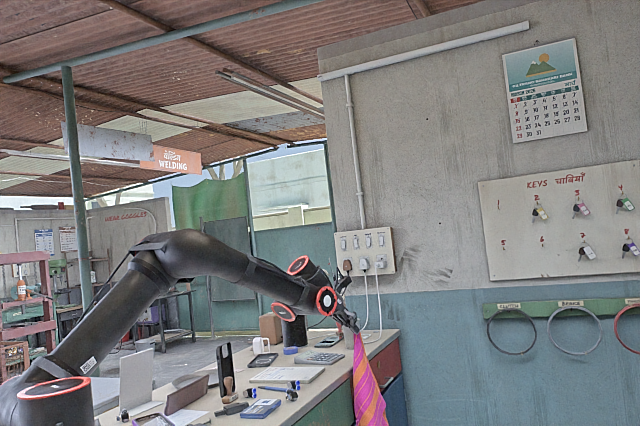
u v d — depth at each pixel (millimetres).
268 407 1279
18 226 7352
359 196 2216
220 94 4269
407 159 2147
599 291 1852
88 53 3122
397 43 2160
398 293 2170
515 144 1967
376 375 1823
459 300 2063
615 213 1812
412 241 2142
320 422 1383
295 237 6890
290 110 4996
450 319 2079
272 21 2818
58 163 6054
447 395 2088
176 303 7734
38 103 4077
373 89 2207
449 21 2067
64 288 7915
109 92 4057
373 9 2731
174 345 7137
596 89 1849
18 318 6525
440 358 2098
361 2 2617
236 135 6151
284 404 1329
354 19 2856
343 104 2267
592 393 1865
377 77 2199
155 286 1153
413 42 2131
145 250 1177
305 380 1497
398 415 1995
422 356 2130
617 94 1821
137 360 1431
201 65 3502
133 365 1421
